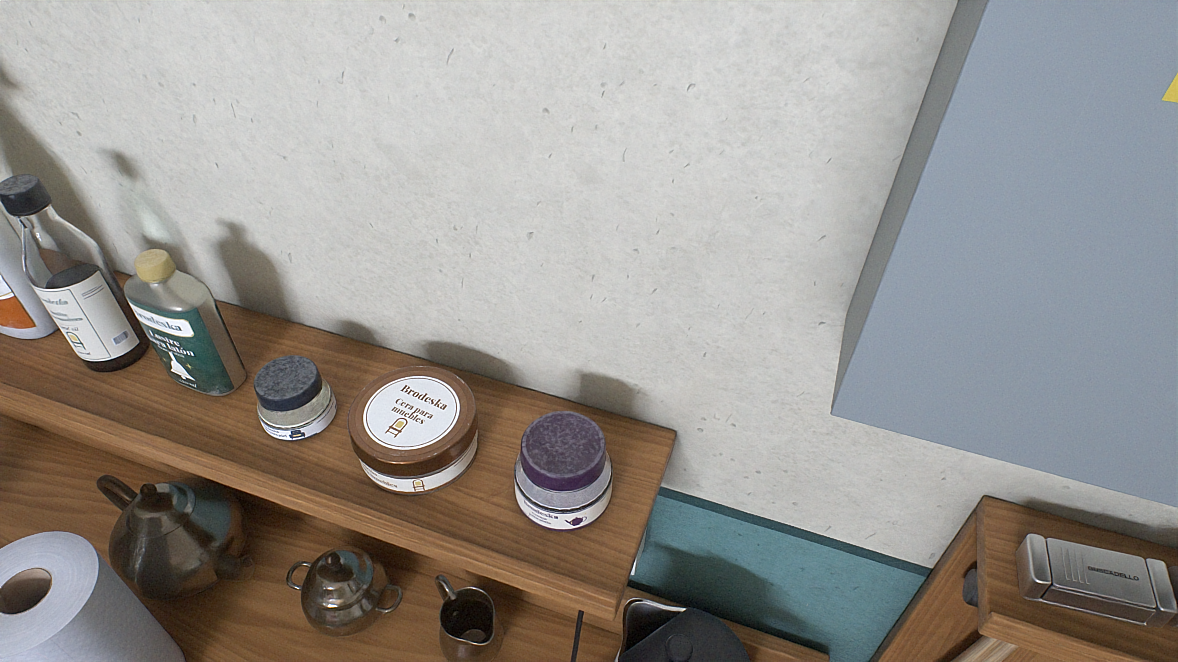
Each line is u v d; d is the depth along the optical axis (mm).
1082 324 353
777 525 699
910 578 684
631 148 484
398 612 919
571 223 543
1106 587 497
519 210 551
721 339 568
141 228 731
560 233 552
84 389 679
